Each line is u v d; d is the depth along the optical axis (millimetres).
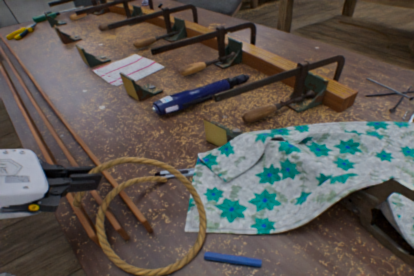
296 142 532
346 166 497
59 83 821
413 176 468
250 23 795
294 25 3118
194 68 781
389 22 3057
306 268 369
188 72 777
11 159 327
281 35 982
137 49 973
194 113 659
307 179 435
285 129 586
